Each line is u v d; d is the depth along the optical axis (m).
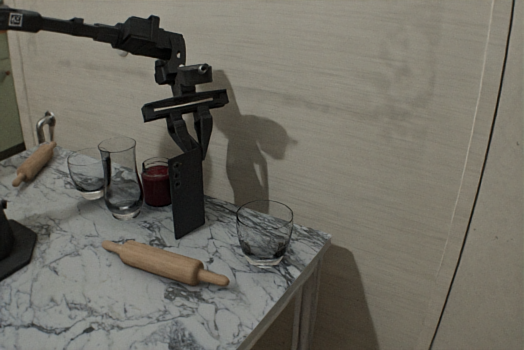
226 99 0.811
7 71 2.603
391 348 0.942
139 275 0.719
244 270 0.740
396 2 0.669
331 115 0.807
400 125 0.747
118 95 1.075
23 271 0.707
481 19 0.612
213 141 0.973
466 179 0.708
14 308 0.626
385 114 0.753
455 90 0.675
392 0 0.671
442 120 0.705
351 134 0.801
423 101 0.710
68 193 0.951
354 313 0.957
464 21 0.626
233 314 0.647
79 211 0.887
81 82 1.133
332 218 0.892
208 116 0.785
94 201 0.924
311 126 0.837
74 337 0.587
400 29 0.683
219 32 0.858
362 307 0.940
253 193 0.972
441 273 0.797
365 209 0.845
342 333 0.999
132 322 0.623
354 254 0.898
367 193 0.830
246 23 0.821
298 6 0.756
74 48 1.098
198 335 0.607
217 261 0.760
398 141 0.760
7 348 0.553
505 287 0.740
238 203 1.005
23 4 1.150
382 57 0.717
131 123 1.088
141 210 0.898
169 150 1.054
